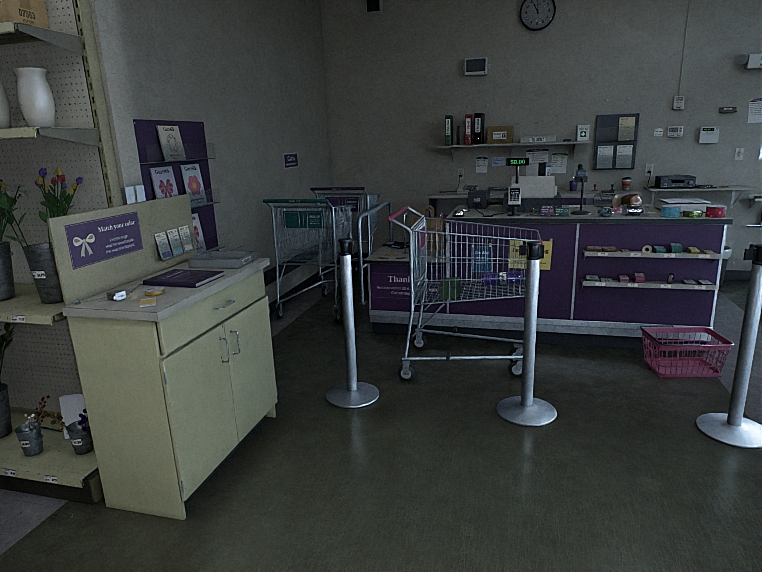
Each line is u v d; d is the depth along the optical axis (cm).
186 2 340.3
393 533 204.8
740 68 479.2
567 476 235.2
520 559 190.2
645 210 373.7
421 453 256.1
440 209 581.8
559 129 530.9
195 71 352.3
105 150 223.4
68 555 199.5
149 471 213.4
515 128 541.1
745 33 471.2
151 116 312.8
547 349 374.1
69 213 235.6
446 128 532.1
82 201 232.1
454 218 372.0
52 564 195.4
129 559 196.5
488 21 520.5
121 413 208.6
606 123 515.8
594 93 514.3
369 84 566.0
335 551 196.9
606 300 363.1
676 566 184.8
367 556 194.0
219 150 383.6
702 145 503.2
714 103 491.5
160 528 211.9
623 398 301.9
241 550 199.0
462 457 251.8
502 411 288.8
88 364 205.9
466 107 547.5
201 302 218.6
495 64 529.5
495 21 519.0
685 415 281.8
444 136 561.0
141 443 210.3
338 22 556.6
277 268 450.6
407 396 313.1
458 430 275.0
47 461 233.3
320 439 271.2
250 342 260.0
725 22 472.7
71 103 220.0
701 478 230.7
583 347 375.4
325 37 564.2
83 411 227.6
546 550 193.9
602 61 505.2
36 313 205.9
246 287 254.1
